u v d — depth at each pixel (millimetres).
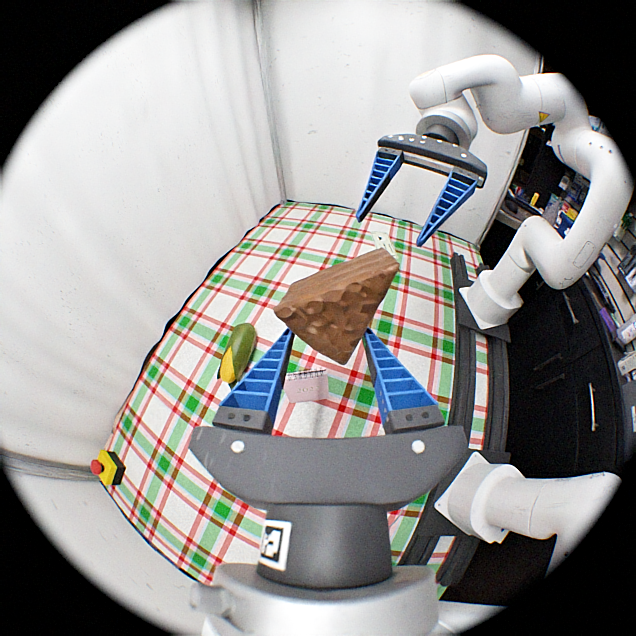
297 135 564
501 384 307
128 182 241
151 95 156
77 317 224
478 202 504
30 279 102
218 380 402
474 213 545
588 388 223
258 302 516
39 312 129
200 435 75
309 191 777
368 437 75
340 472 61
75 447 186
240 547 199
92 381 264
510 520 79
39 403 117
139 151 222
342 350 171
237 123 419
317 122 505
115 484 215
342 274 159
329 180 711
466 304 422
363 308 146
